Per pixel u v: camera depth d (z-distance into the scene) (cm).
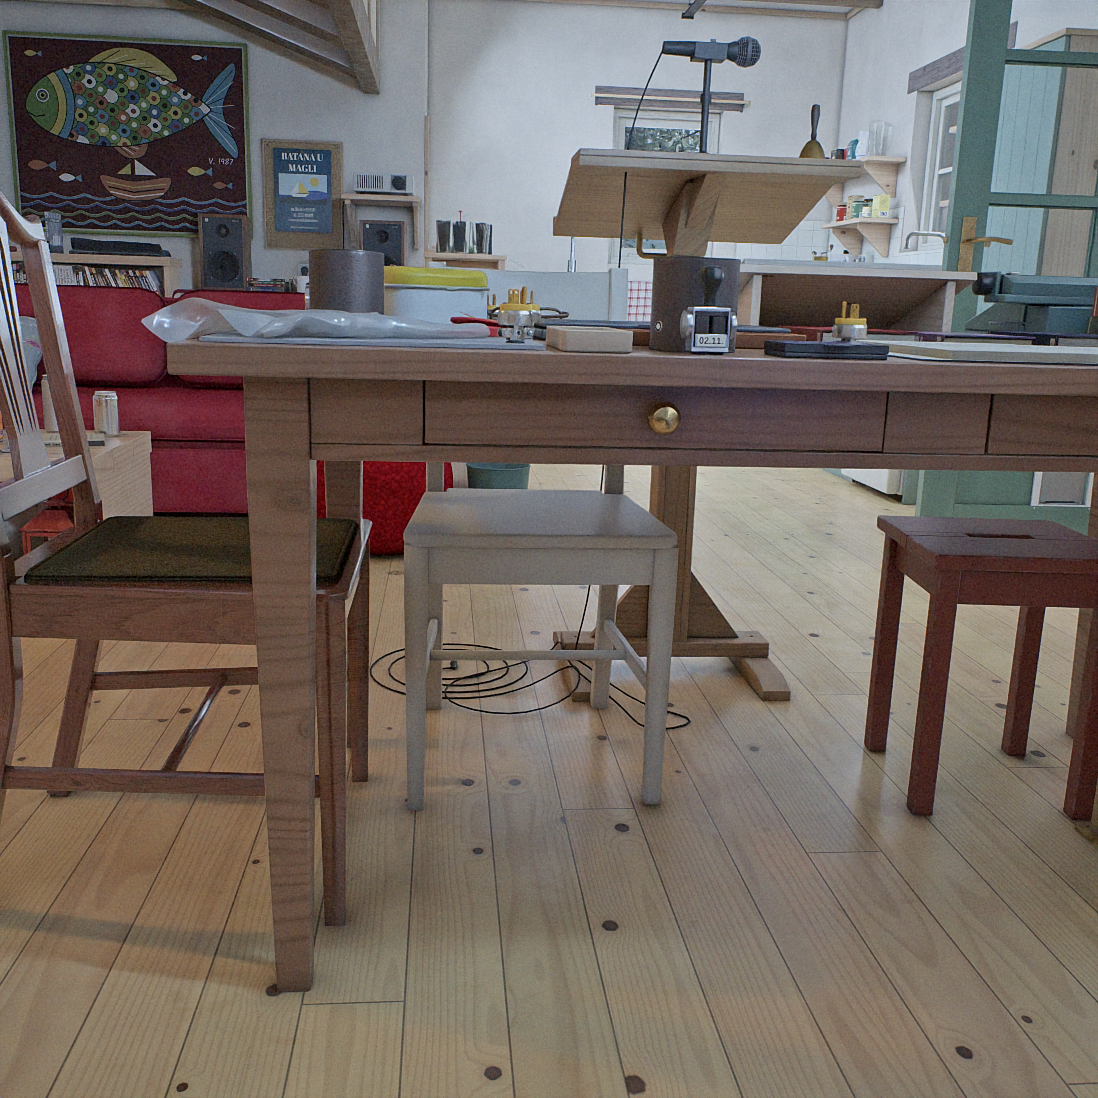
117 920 140.7
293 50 525.4
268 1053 117.0
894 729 213.3
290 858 123.1
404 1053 117.6
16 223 150.2
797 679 240.4
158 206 571.2
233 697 219.4
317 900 146.8
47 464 150.4
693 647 239.9
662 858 160.8
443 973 131.8
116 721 205.4
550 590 308.3
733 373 108.3
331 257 134.3
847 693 232.6
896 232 597.9
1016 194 331.3
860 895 152.3
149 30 553.5
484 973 132.0
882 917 146.9
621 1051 119.0
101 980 128.4
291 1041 118.9
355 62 494.4
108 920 140.7
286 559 114.5
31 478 142.5
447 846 162.4
